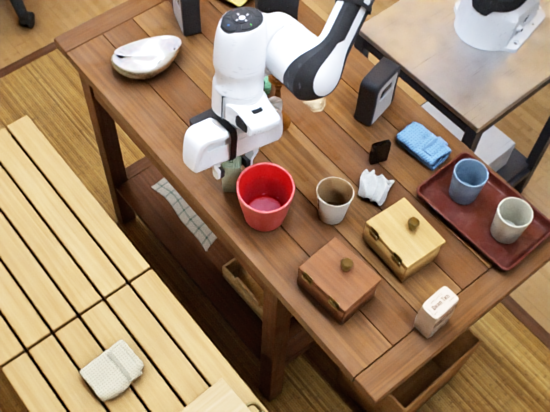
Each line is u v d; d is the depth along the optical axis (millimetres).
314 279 1386
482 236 1503
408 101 1676
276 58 1316
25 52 2685
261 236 1495
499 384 2119
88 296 1750
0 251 1802
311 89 1293
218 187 1550
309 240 1494
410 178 1573
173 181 1704
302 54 1282
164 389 1645
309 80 1283
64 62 2666
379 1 2856
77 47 1730
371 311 1421
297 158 1591
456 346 2003
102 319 1722
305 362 2138
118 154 2077
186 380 1656
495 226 1473
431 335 1394
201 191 1544
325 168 1580
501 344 2180
